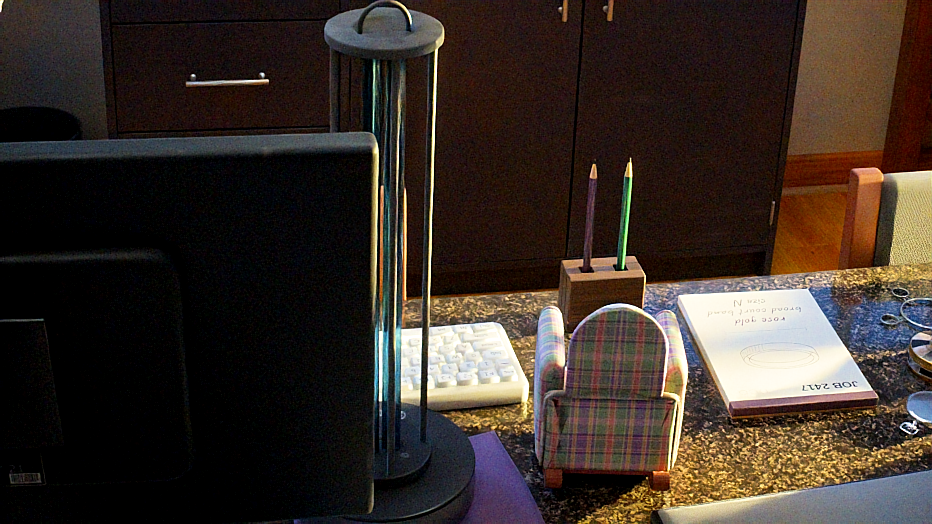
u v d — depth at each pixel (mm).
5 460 792
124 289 755
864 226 1582
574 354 1084
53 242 748
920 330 1416
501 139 2712
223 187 756
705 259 2975
